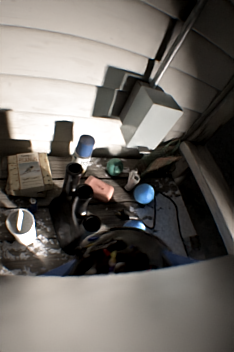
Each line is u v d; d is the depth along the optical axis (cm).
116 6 24.9
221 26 29.8
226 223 48.2
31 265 36.0
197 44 34.2
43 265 37.1
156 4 24.9
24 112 41.3
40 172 43.8
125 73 38.2
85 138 44.8
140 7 25.9
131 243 11.3
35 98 37.9
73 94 40.2
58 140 52.1
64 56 31.3
